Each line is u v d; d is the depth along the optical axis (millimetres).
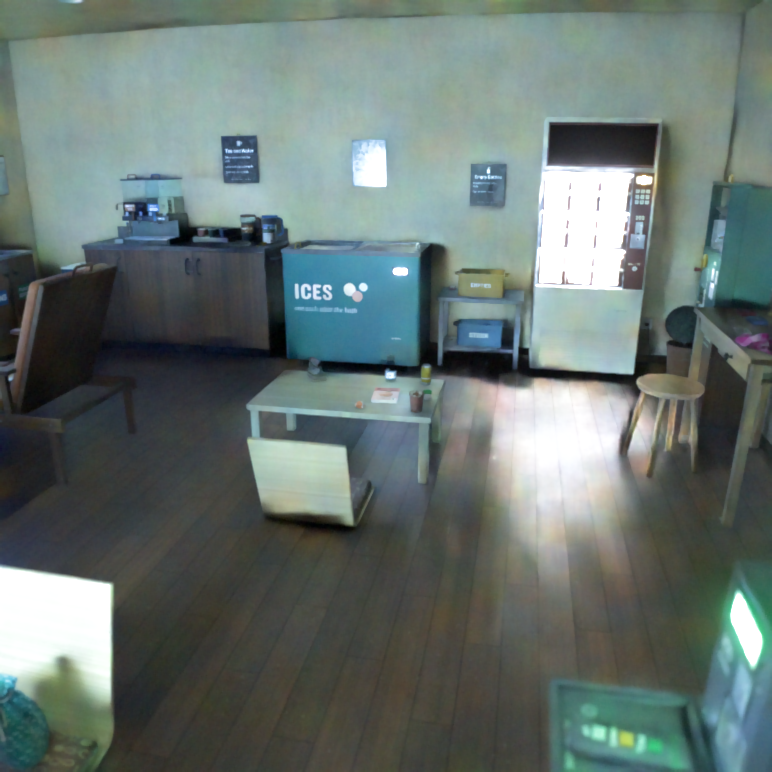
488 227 4983
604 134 4151
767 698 760
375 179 5023
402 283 4600
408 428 3829
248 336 5065
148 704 1878
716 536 2728
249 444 2610
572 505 2986
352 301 4711
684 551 2627
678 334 4466
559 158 4250
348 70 4812
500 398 4300
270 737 1776
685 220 4695
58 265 5794
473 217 4981
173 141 5235
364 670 2021
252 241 5198
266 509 2806
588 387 4506
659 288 4881
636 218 4279
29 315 2933
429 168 4928
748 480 3203
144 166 5348
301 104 4955
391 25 4657
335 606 2314
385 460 3429
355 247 4803
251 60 4919
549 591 2392
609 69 4479
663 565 2537
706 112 4445
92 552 2613
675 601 2327
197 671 2008
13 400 3105
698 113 4457
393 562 2569
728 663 890
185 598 2347
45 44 5176
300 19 4710
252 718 1838
